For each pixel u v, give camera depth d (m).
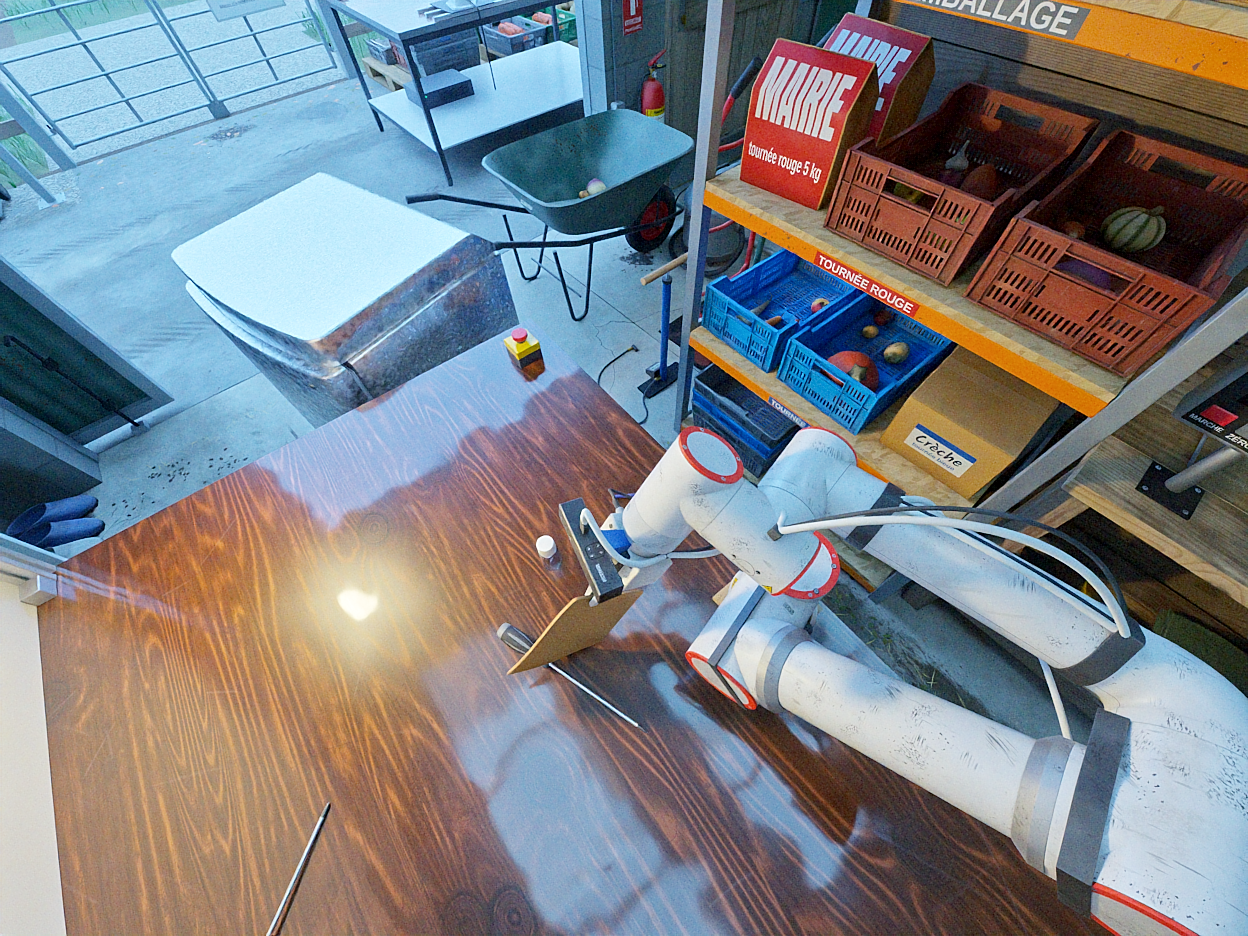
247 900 0.673
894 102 1.059
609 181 2.581
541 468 1.064
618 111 2.496
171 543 0.990
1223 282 0.691
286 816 0.728
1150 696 0.401
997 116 1.168
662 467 0.508
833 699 0.537
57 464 1.940
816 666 0.570
